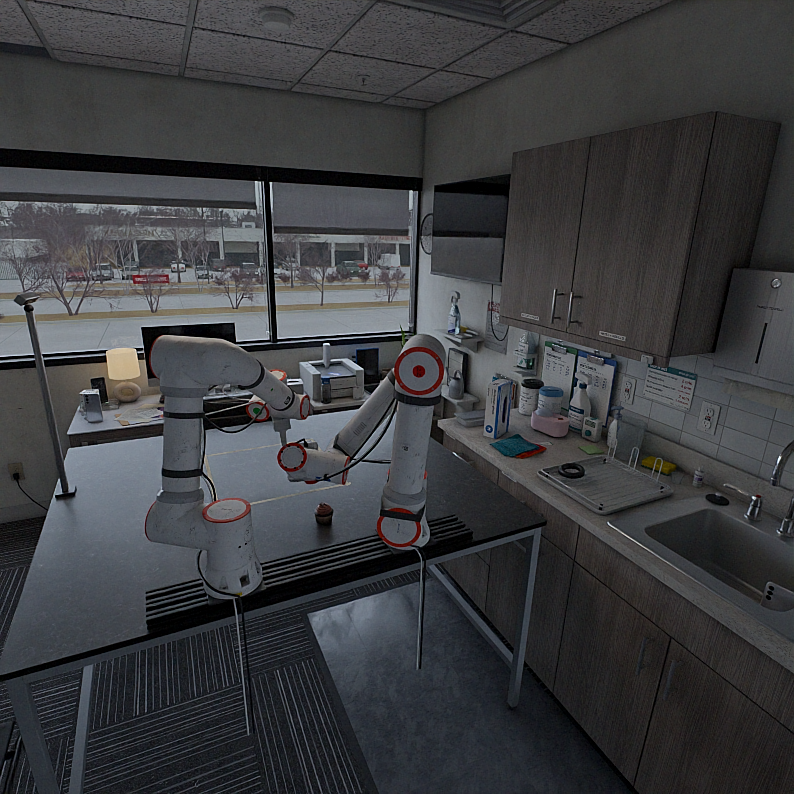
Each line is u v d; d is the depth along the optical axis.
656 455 2.054
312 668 2.131
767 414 1.665
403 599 2.545
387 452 2.200
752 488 1.717
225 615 1.258
